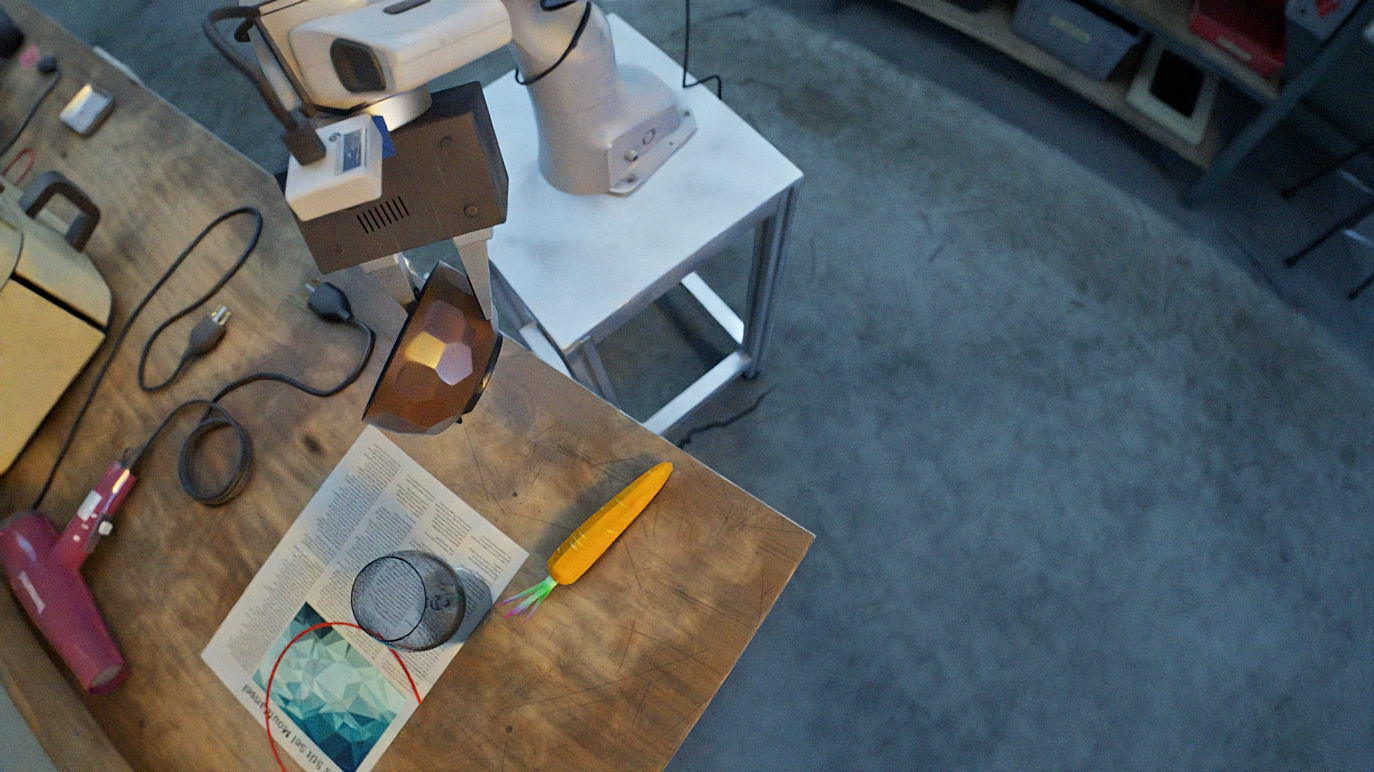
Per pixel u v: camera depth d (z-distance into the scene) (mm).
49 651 549
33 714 458
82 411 637
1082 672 1311
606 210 852
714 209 847
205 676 546
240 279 690
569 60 659
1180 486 1438
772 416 1533
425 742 529
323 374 647
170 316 679
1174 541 1395
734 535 584
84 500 606
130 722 527
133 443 627
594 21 664
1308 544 1365
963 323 1596
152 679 543
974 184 1732
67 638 496
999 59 1893
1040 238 1672
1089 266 1642
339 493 605
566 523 592
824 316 1611
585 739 529
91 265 671
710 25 1952
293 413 634
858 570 1412
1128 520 1418
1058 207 1705
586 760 523
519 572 578
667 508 594
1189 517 1411
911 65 1882
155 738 523
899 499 1460
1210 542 1387
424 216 323
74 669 492
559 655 554
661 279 826
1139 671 1301
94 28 2060
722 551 580
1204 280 1623
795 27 1942
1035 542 1414
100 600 569
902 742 1286
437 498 602
